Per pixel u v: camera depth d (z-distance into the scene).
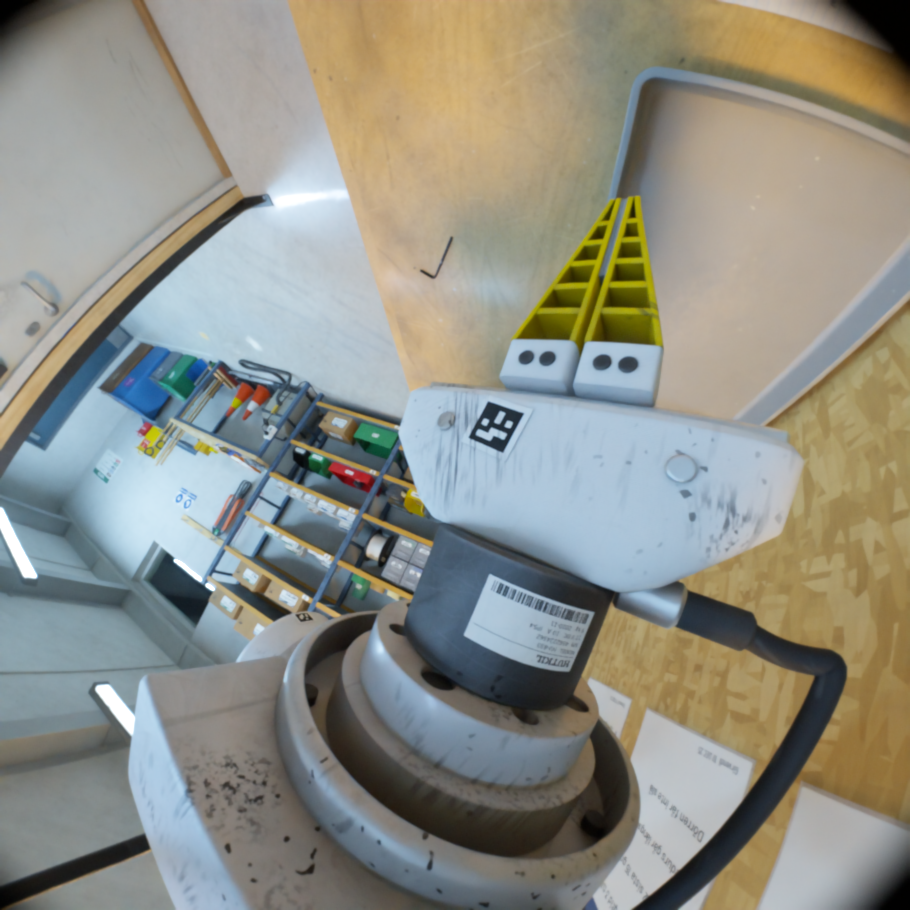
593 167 0.217
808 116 0.111
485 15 0.145
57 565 2.613
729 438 0.051
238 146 1.028
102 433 3.880
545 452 0.070
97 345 0.987
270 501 2.807
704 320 0.283
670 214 0.219
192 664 2.453
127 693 1.750
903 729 0.089
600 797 0.065
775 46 0.092
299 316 2.014
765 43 0.094
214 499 3.174
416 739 0.053
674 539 0.053
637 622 0.507
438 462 0.086
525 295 0.363
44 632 1.688
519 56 0.164
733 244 0.211
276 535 2.478
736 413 0.357
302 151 0.996
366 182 0.305
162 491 3.337
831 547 0.194
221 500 3.155
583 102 0.177
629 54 0.137
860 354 0.197
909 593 0.118
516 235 0.302
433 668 0.064
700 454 0.053
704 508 0.051
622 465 0.060
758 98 0.114
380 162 0.279
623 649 0.516
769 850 0.123
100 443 3.890
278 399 2.895
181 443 3.277
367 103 0.228
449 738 0.051
